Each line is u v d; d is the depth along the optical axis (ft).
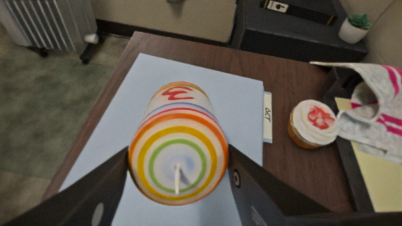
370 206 0.893
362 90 1.239
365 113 1.107
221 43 4.709
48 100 3.519
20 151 2.949
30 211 0.202
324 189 0.925
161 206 0.757
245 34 2.477
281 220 0.216
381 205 0.896
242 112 1.075
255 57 1.429
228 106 1.086
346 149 1.058
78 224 0.215
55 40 3.820
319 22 2.741
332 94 1.295
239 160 0.326
